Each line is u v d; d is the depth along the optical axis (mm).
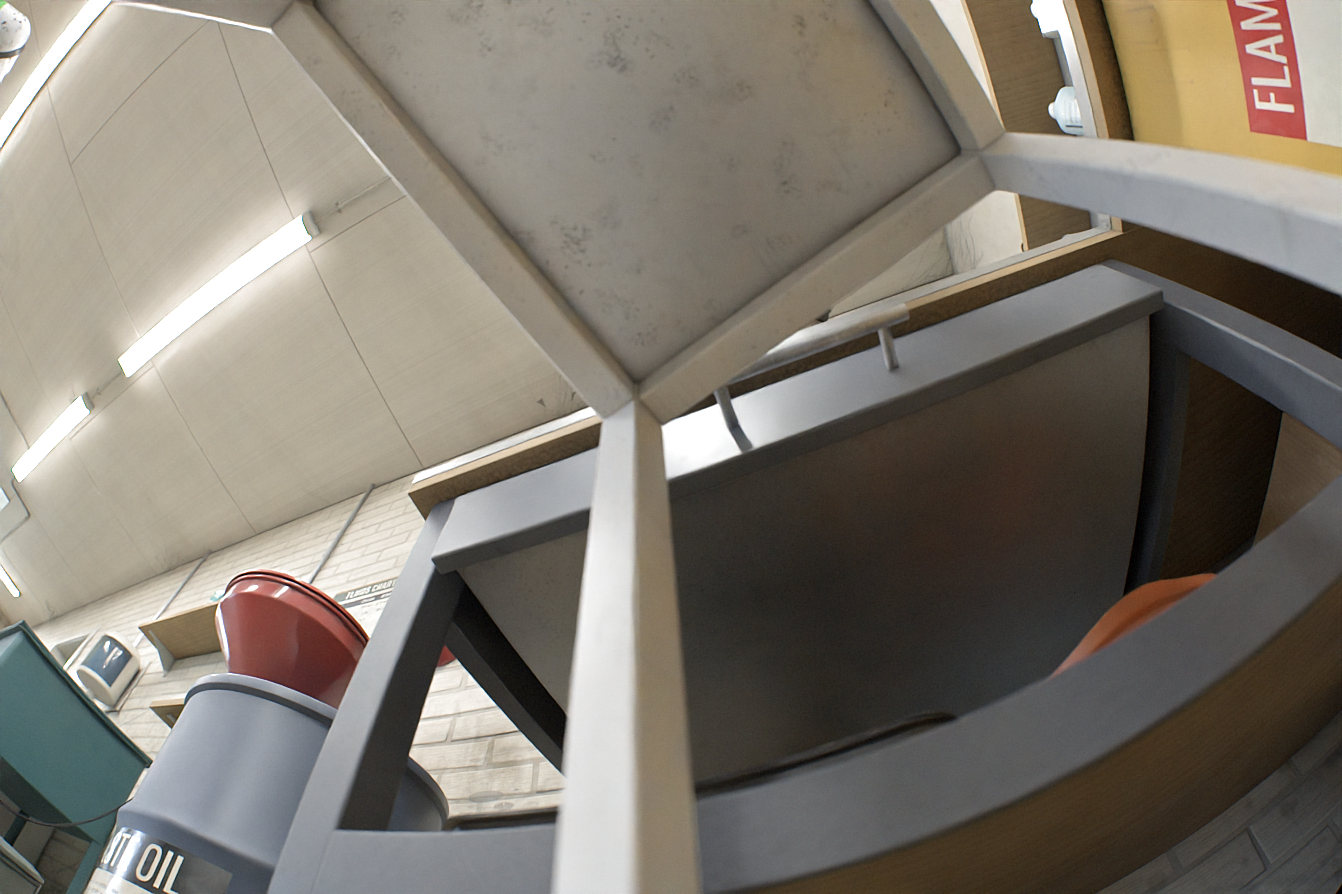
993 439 400
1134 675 154
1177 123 318
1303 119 185
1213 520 599
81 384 2245
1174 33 270
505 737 1016
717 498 414
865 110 311
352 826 238
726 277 357
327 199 1975
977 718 177
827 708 526
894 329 476
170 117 1744
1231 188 123
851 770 183
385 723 306
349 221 2018
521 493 463
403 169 298
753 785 242
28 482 2529
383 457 2456
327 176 1936
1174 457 400
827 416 390
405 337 2228
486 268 324
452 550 424
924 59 277
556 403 2363
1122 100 376
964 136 301
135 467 2473
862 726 545
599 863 117
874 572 449
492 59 296
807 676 502
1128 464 416
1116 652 166
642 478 282
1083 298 380
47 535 2726
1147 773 213
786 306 337
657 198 335
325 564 2005
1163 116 332
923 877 230
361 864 201
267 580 654
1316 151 185
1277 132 214
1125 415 394
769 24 290
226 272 2015
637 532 238
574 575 442
